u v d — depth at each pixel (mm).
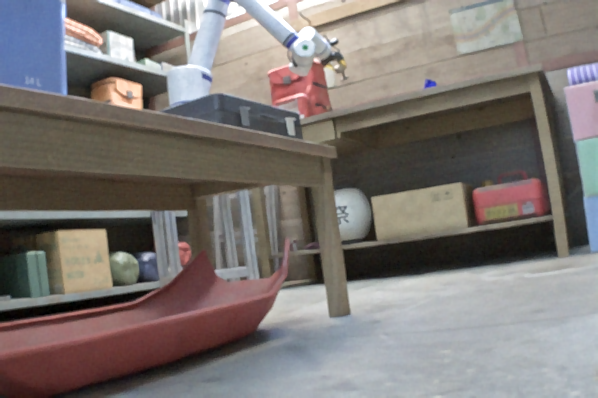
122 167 904
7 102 702
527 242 2739
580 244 2605
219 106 1301
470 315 1181
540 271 1805
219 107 1301
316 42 2796
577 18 2622
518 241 2765
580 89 2135
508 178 2801
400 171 3088
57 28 967
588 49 2596
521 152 2771
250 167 1234
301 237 3370
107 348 850
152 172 965
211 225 3691
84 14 3170
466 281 1910
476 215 2476
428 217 2513
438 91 2399
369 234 3164
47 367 753
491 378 664
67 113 796
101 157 867
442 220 2482
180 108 1352
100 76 3285
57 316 1226
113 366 884
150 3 3946
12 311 2748
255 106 1422
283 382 822
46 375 758
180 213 3393
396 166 3099
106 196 1433
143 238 3737
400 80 3097
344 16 3244
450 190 2470
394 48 3116
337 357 958
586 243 2590
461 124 2870
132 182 1525
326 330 1286
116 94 3171
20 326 1132
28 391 767
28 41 902
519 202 2363
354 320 1386
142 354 939
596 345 700
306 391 751
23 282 2468
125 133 922
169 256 2311
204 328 1074
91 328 1282
